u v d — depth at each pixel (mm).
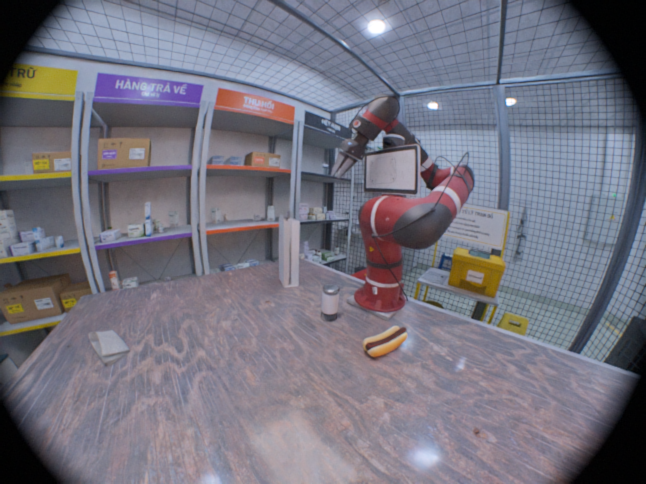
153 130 955
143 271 1127
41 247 395
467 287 1004
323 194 2306
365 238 639
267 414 259
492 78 1088
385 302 645
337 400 303
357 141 564
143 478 89
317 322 595
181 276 1342
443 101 1944
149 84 591
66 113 394
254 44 1212
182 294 660
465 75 1234
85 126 434
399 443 190
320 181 2149
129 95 540
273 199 1885
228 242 1651
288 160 1897
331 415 266
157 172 862
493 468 103
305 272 1022
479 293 935
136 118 732
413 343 467
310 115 1441
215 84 1157
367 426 236
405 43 1080
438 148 2969
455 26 708
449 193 434
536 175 1659
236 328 522
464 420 198
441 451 157
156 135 985
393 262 624
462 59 1028
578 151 1065
